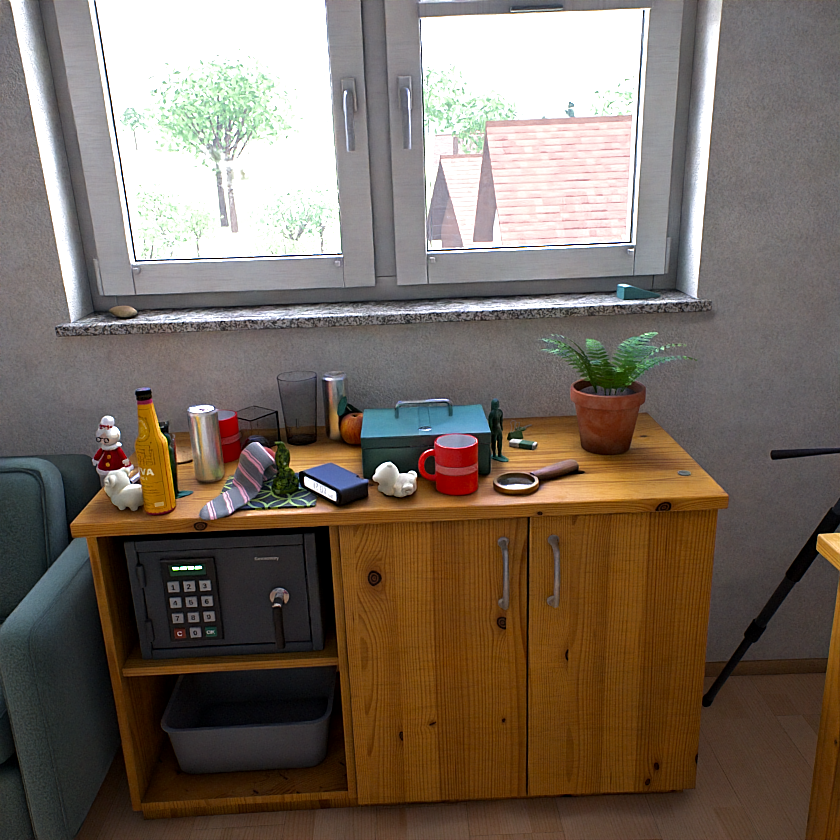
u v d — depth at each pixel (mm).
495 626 1532
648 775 1651
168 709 1733
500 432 1626
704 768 1816
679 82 1793
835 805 1349
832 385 1884
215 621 1566
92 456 1886
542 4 1698
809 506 1981
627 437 1627
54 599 1462
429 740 1609
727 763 1828
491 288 1924
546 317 1781
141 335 1800
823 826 1369
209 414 1527
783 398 1891
